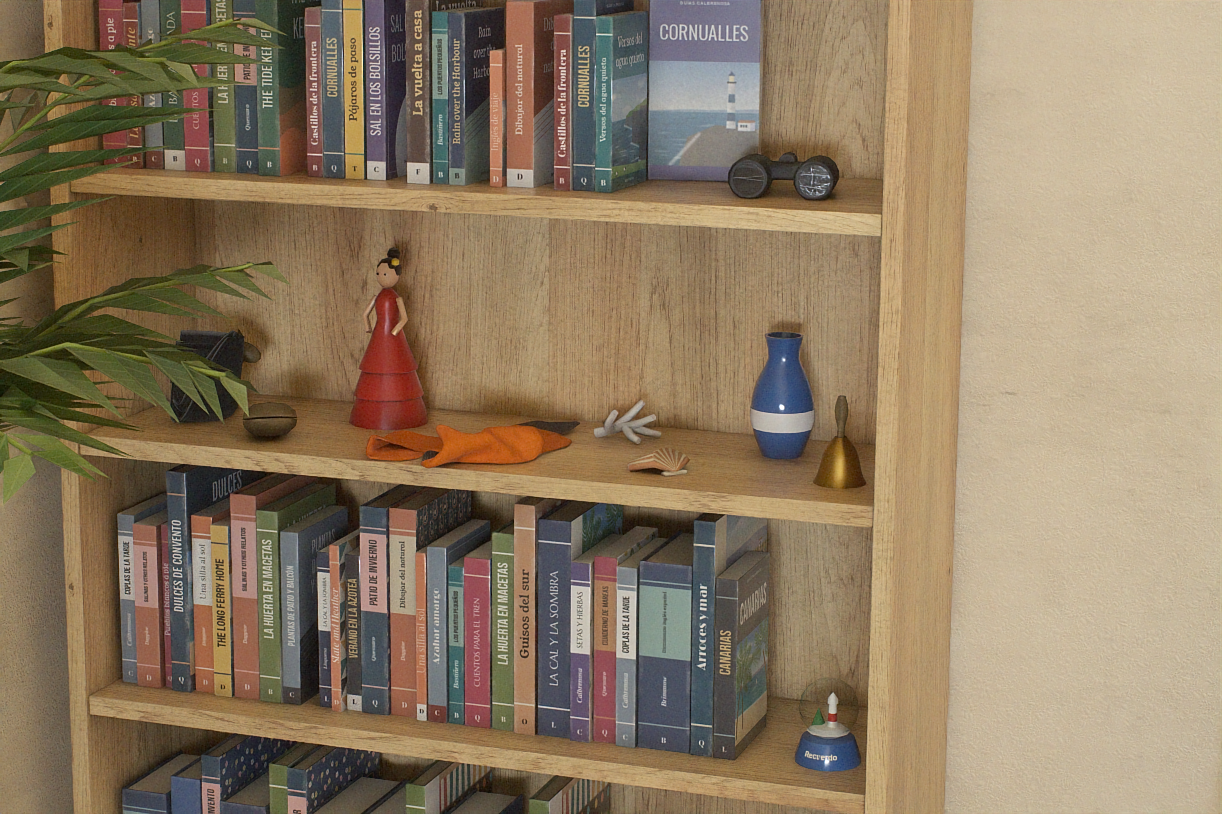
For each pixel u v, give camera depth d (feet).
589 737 9.036
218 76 9.061
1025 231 9.010
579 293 9.520
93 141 9.253
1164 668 9.144
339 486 10.012
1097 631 9.200
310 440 9.247
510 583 9.046
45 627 9.770
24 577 9.603
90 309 7.580
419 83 8.769
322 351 9.924
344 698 9.362
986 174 9.018
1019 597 9.273
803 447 9.023
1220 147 8.731
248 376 10.053
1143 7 8.727
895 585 8.403
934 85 8.385
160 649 9.576
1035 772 9.380
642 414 9.528
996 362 9.135
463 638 9.153
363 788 9.778
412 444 9.111
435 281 9.706
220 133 9.101
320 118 8.953
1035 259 9.017
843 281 9.171
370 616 9.259
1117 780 9.282
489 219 9.584
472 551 9.306
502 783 10.023
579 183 8.672
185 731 10.251
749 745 9.027
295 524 9.407
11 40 9.249
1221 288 8.821
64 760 9.976
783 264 9.234
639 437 9.333
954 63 8.650
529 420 9.605
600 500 8.669
